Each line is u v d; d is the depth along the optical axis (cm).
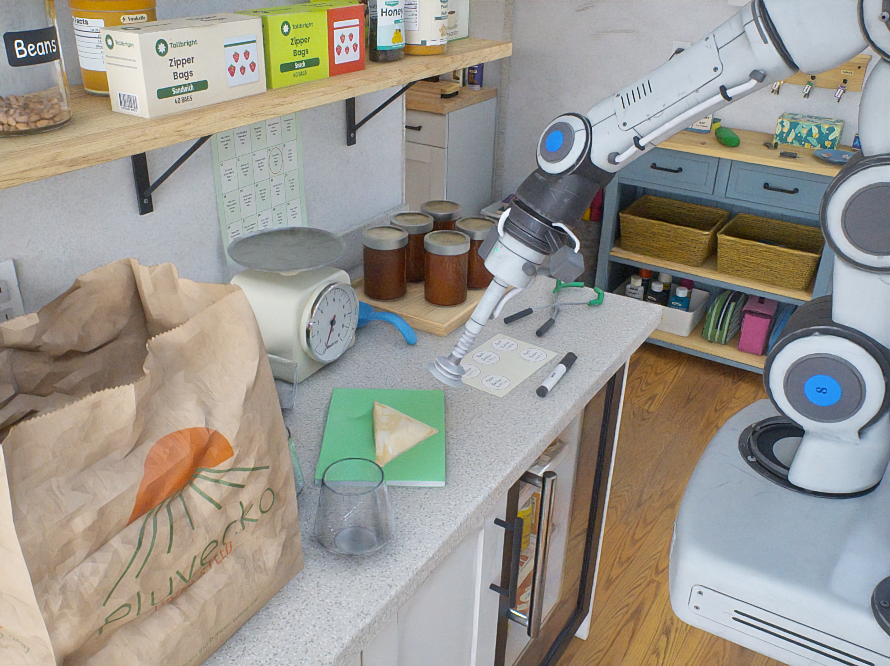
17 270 110.9
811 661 67.4
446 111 330.4
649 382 315.7
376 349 142.1
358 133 165.7
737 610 68.9
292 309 125.4
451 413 125.0
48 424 61.4
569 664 197.5
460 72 357.5
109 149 87.1
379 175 175.7
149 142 91.2
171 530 72.5
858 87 286.8
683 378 319.1
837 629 65.1
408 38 136.8
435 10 135.4
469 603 125.2
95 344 84.5
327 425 119.6
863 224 67.0
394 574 94.9
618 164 79.9
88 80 103.9
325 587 92.8
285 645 85.5
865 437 74.6
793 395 75.2
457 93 344.2
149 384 68.1
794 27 65.9
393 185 181.2
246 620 87.1
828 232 70.0
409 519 103.4
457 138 343.2
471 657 132.4
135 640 73.9
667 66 74.4
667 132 76.3
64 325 80.5
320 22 115.0
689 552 70.5
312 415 123.5
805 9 65.3
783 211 284.0
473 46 148.6
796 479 77.1
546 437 122.3
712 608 70.1
